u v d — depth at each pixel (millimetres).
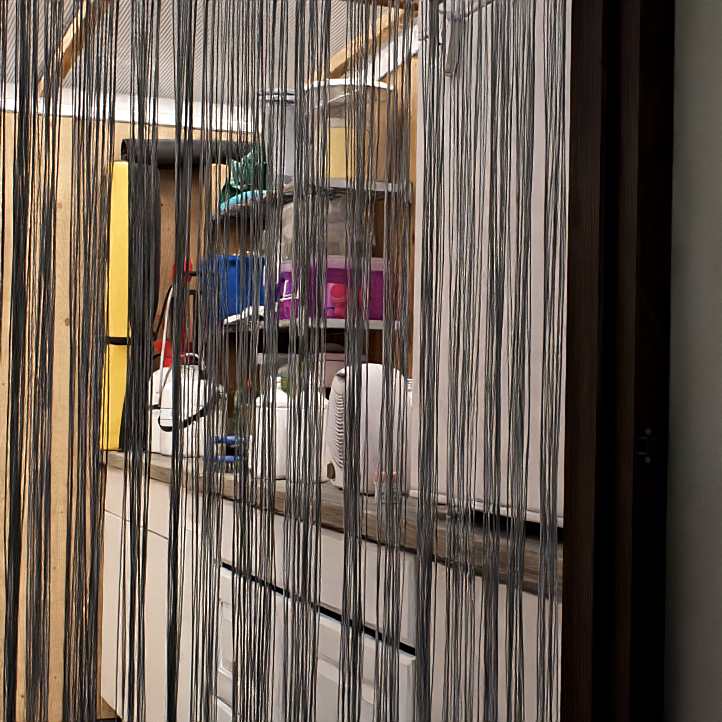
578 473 1470
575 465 1476
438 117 1454
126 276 4322
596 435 1439
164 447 4025
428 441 1446
